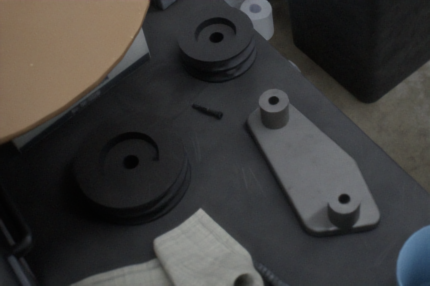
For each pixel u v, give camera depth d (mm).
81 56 494
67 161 731
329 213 627
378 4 1632
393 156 1819
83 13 535
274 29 2205
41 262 644
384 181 676
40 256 649
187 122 755
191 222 663
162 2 878
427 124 1880
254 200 676
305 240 639
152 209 655
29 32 507
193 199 684
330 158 687
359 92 1933
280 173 680
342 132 725
